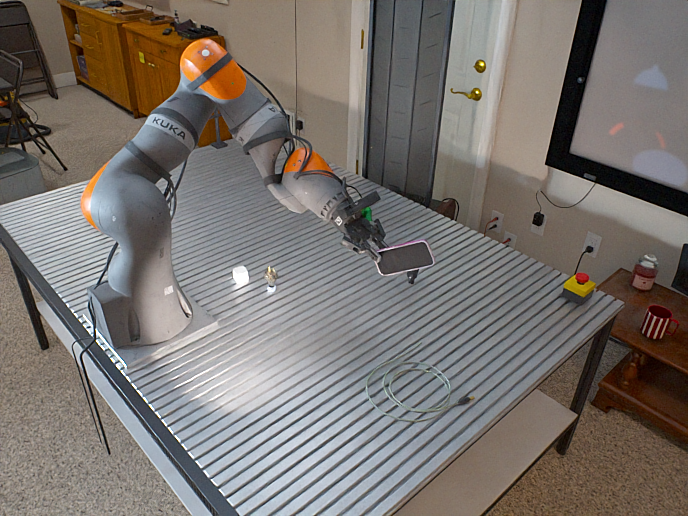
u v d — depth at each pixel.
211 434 1.344
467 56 2.836
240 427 1.362
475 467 1.847
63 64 5.714
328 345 1.607
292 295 1.796
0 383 2.416
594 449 2.194
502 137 2.833
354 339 1.646
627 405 2.264
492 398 1.454
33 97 5.497
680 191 2.272
